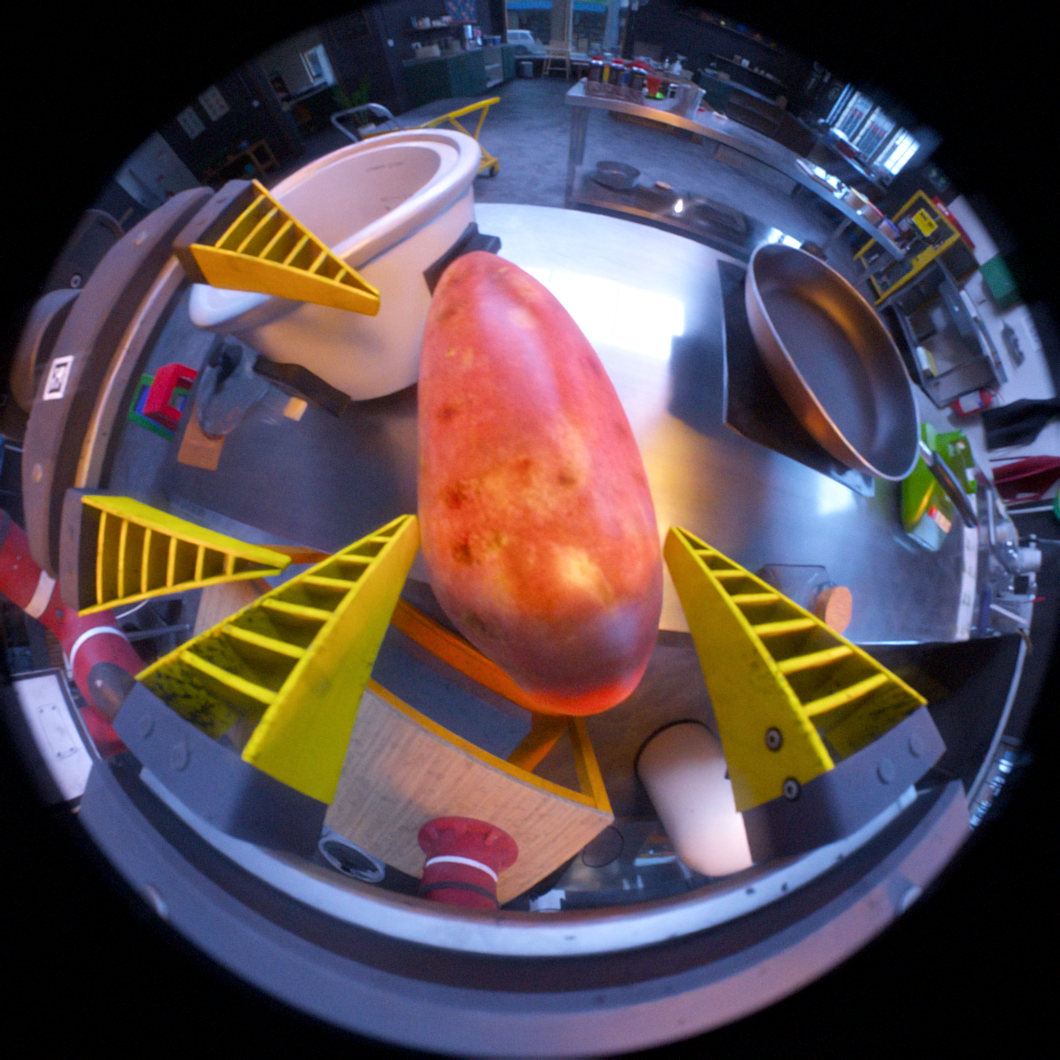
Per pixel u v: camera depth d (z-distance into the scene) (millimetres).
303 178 142
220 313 112
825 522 307
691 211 1067
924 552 297
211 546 60
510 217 357
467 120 1530
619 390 323
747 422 234
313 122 1700
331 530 312
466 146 124
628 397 322
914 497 264
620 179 989
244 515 315
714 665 60
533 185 1321
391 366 244
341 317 163
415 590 1095
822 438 175
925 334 871
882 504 307
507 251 347
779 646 54
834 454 179
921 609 286
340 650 52
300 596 62
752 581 68
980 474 310
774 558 304
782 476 313
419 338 232
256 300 111
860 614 293
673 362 327
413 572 307
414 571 307
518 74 1885
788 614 58
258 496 317
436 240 157
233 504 317
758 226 1073
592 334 331
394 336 211
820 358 207
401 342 222
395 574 80
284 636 57
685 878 743
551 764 1022
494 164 1235
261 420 328
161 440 1194
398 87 1013
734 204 1336
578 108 548
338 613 53
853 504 308
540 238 350
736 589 72
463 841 381
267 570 71
